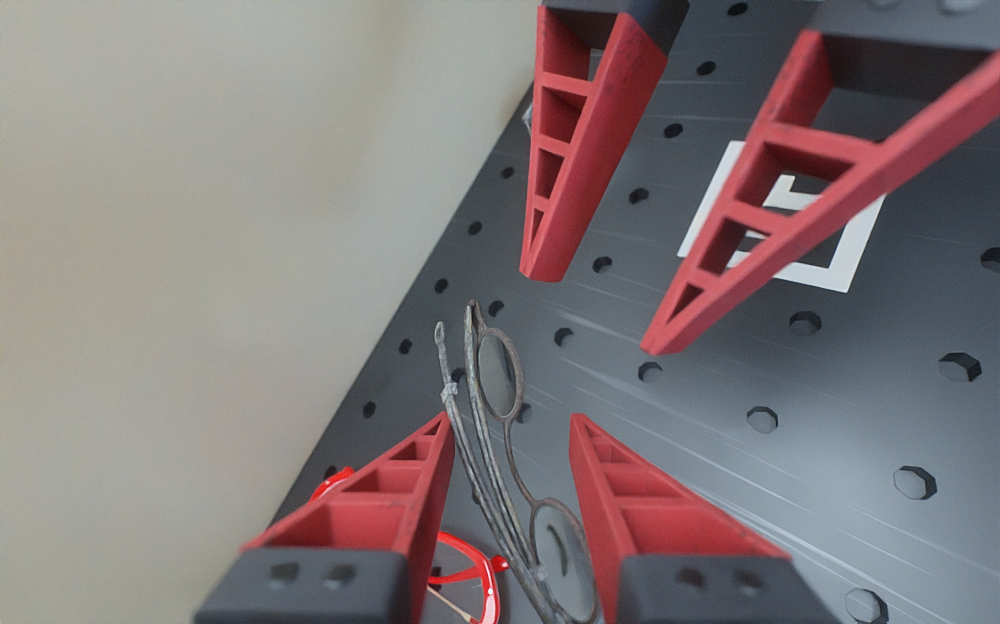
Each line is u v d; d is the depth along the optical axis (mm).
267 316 261
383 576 69
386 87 271
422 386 297
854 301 203
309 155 249
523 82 358
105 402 215
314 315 285
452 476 261
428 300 325
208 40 199
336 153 261
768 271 88
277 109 229
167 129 198
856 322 199
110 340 208
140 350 219
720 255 94
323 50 237
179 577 274
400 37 267
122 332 211
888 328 193
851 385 191
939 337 184
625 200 280
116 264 200
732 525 82
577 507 223
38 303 185
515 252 305
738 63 281
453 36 295
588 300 265
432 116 303
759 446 198
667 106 293
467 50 307
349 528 90
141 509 244
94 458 219
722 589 67
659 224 263
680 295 91
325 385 309
